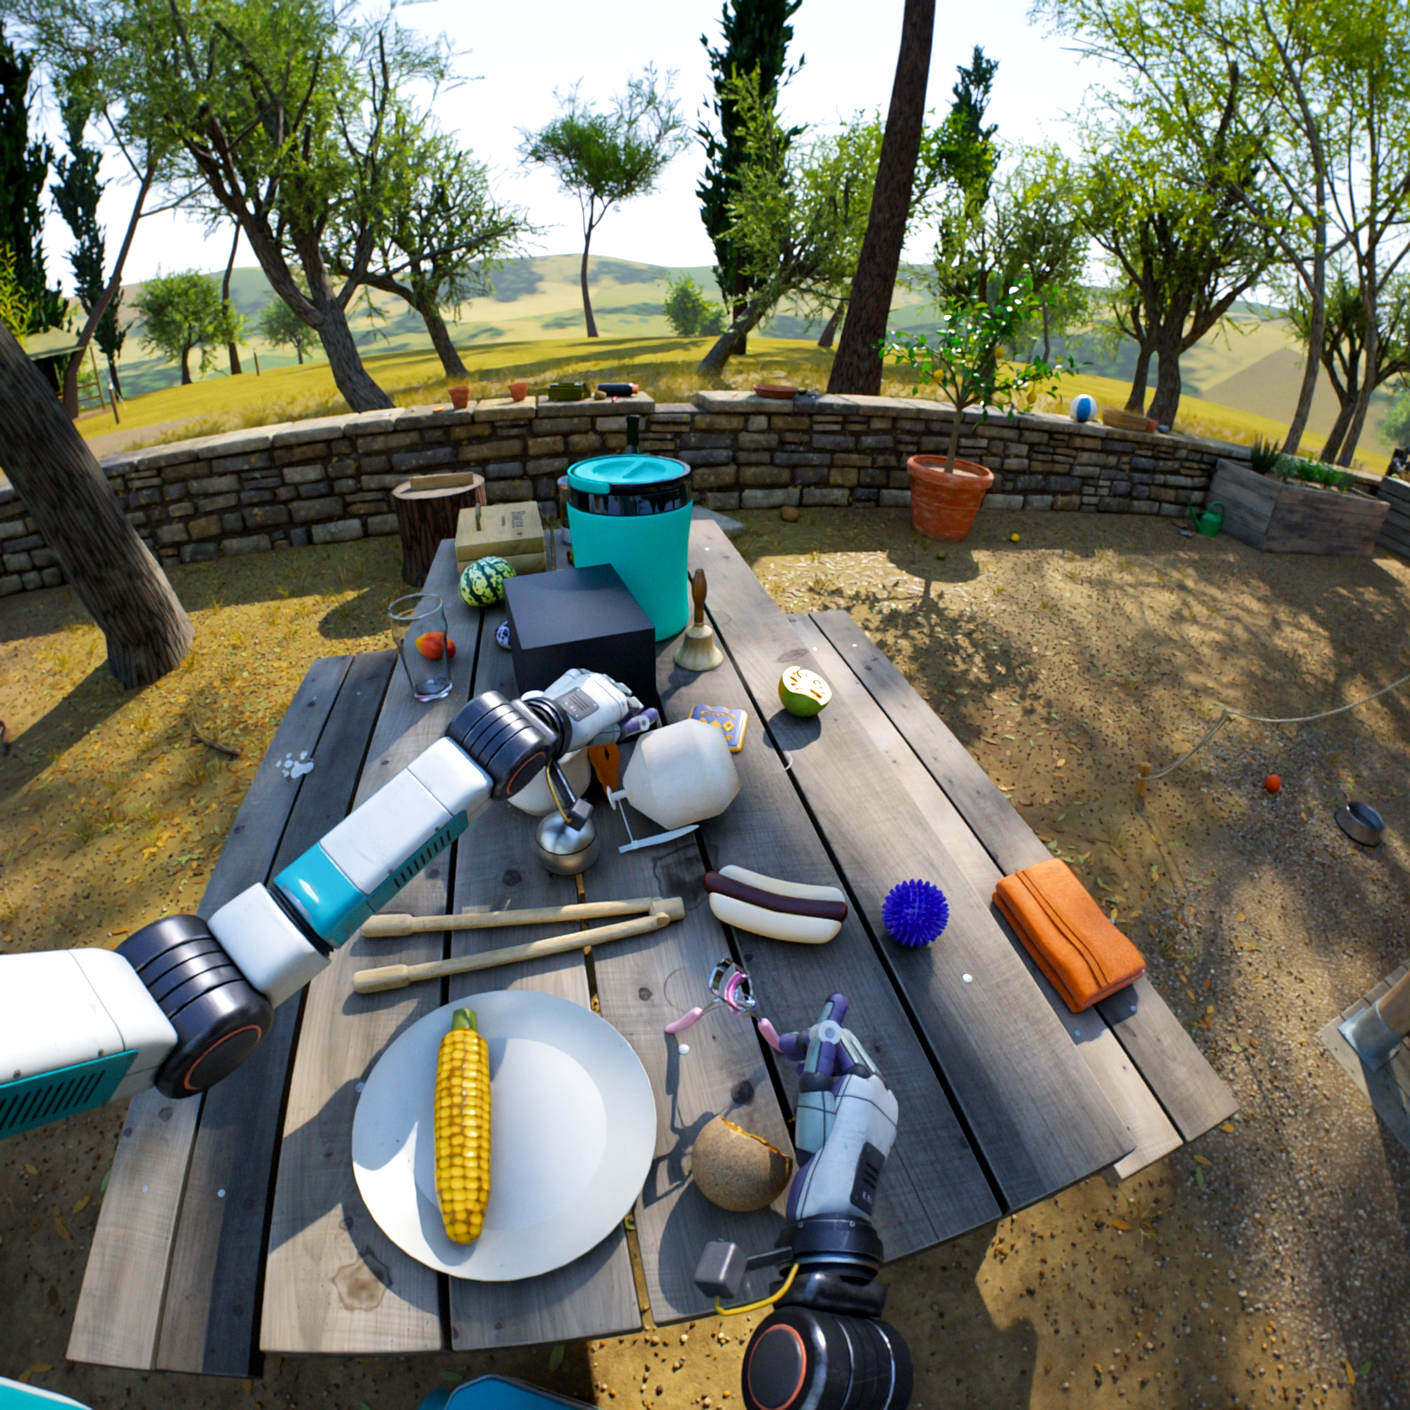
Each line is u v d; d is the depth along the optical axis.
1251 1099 1.048
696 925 0.650
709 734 0.720
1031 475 4.592
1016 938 0.978
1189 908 1.526
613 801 0.752
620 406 3.657
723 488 4.141
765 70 11.478
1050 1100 0.480
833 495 4.320
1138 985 0.884
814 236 8.635
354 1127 0.422
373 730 1.412
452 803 0.480
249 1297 0.477
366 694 1.507
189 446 3.165
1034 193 6.267
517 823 0.761
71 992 0.237
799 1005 0.573
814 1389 0.217
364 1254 0.357
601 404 3.627
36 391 1.447
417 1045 0.498
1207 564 4.065
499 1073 0.496
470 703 0.522
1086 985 0.842
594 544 1.034
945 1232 0.394
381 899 0.454
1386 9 3.362
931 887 0.628
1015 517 4.518
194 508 3.303
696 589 1.021
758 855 0.735
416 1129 0.444
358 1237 0.366
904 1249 0.386
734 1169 0.387
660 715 1.007
